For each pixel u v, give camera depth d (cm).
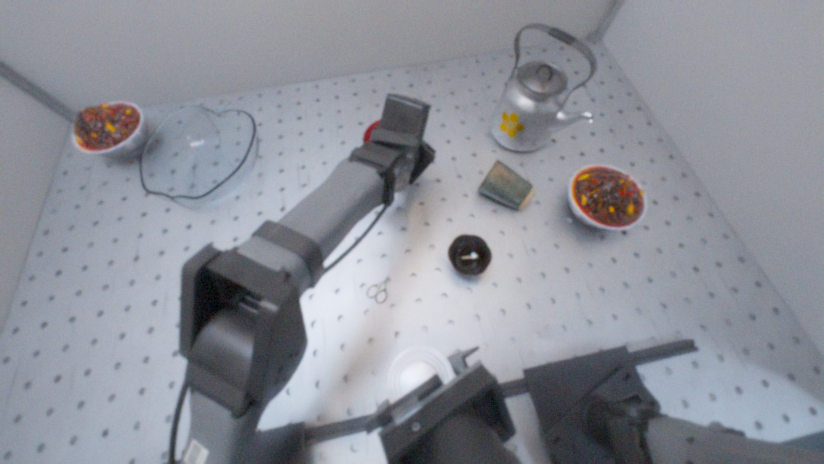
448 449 20.0
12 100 63.2
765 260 56.8
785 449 23.9
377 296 56.5
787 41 48.3
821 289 49.9
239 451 27.4
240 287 26.2
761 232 56.6
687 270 57.8
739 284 56.6
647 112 73.9
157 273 58.8
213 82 74.5
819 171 47.6
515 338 53.2
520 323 54.2
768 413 48.2
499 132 66.7
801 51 47.0
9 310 56.2
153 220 63.5
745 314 54.4
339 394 50.0
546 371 48.7
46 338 54.1
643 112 73.9
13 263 58.2
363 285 58.6
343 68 78.3
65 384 51.1
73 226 63.7
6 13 54.5
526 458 46.2
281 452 44.7
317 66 76.3
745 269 57.8
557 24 79.4
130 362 52.4
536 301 55.8
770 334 53.0
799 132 48.9
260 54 70.6
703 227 61.4
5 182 59.4
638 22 72.8
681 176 66.4
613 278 57.4
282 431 45.8
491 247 60.2
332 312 55.4
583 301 55.7
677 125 68.2
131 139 65.0
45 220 63.8
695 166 66.1
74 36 59.8
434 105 75.6
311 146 70.9
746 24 52.9
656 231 61.1
